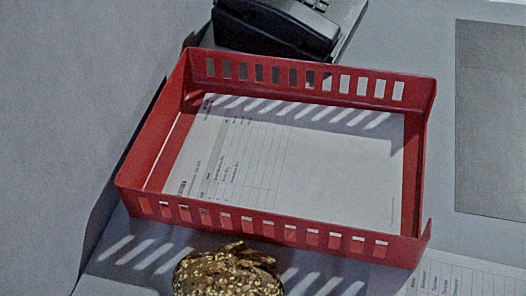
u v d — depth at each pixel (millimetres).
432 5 929
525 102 760
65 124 538
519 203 645
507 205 644
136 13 654
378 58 839
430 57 836
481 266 592
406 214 637
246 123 747
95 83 584
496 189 661
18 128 465
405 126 733
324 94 770
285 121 746
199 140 730
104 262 617
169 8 752
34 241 514
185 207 657
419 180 669
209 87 804
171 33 773
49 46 491
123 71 644
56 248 555
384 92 742
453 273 588
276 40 814
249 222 640
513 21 890
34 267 521
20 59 454
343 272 596
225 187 674
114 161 657
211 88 803
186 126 752
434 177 678
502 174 676
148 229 645
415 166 686
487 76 800
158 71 748
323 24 800
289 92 783
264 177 682
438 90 785
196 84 810
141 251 625
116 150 658
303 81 763
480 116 745
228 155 709
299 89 775
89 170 600
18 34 446
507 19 894
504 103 760
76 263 601
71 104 543
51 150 520
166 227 646
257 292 547
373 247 573
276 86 781
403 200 651
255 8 800
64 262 575
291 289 585
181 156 712
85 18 544
